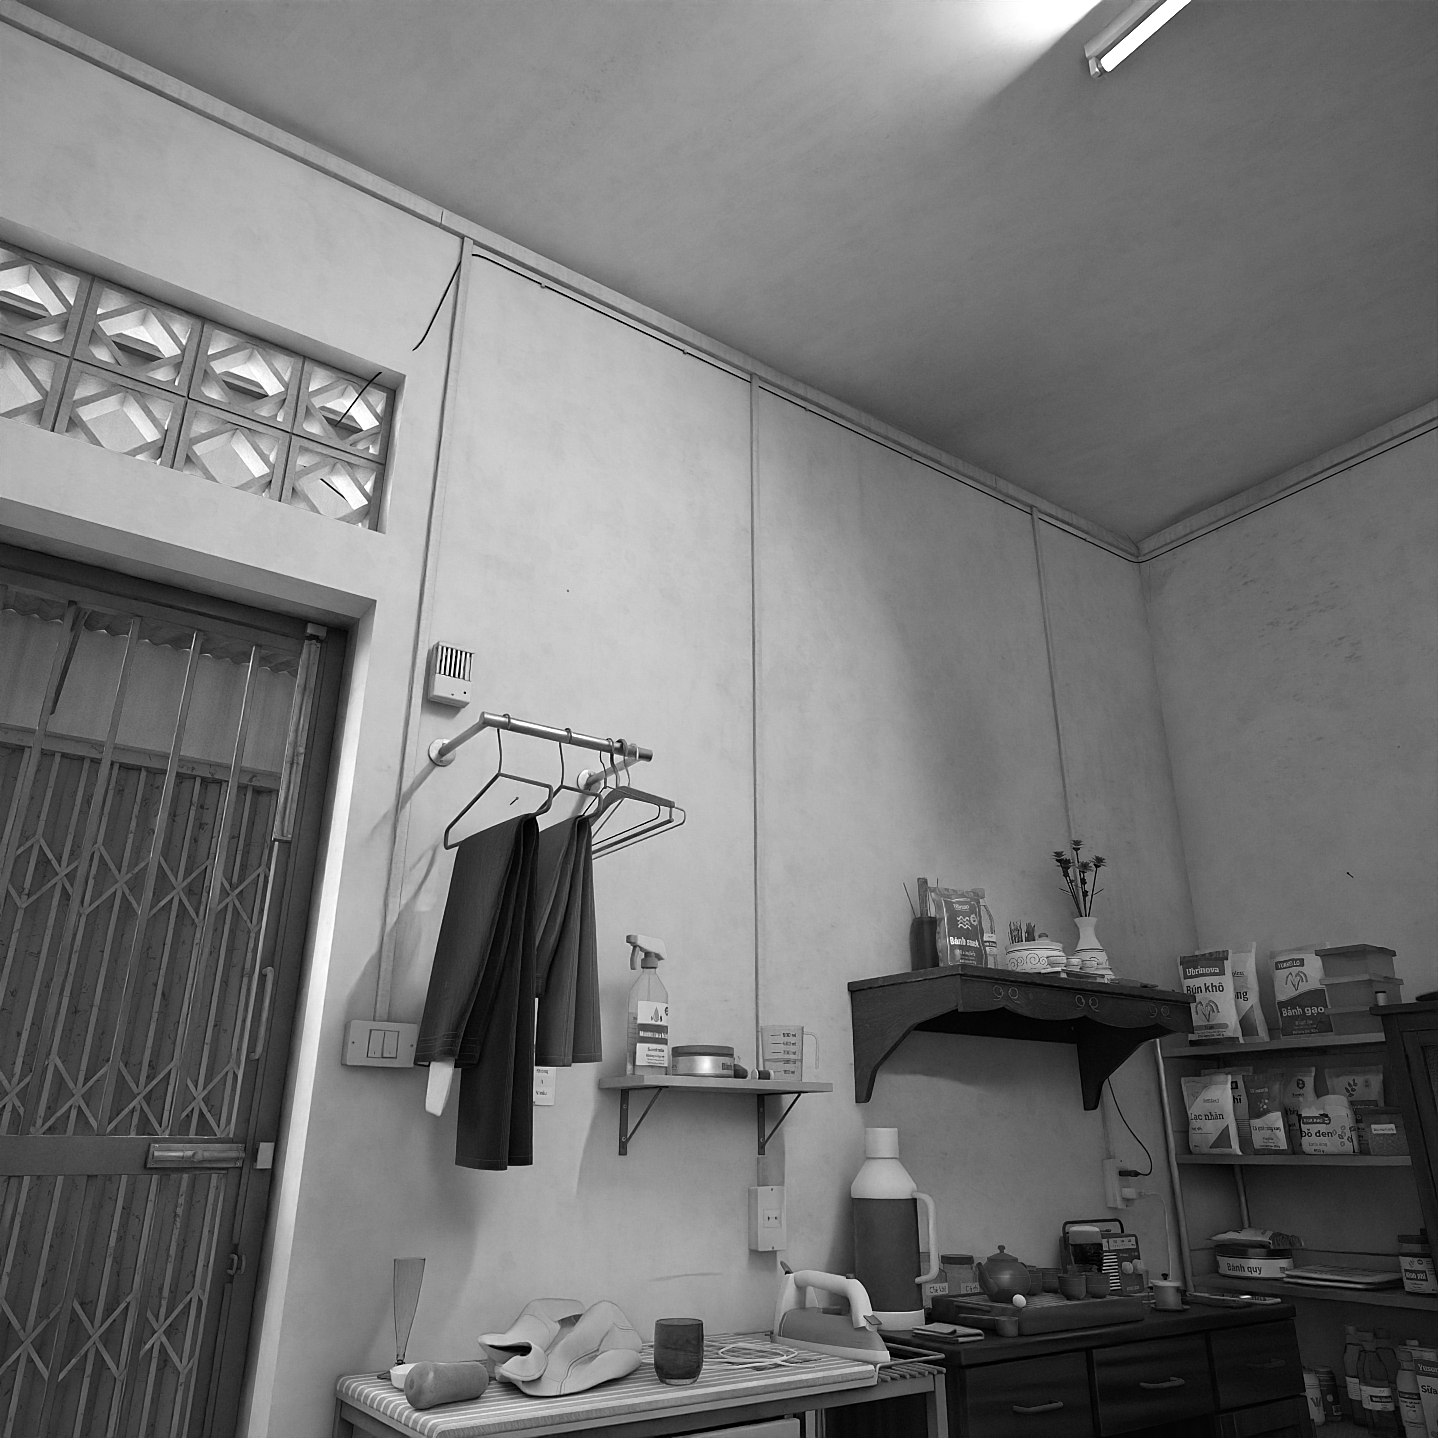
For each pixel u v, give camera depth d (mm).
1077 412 3422
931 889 2629
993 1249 2702
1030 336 3103
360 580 2257
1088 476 3747
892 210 2687
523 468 2586
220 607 2251
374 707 2191
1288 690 3542
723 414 3044
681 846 2523
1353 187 2620
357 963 2022
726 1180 2330
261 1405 1774
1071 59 2314
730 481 2979
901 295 2955
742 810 2659
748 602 2881
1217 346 3140
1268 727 3570
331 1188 1884
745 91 2386
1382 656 3323
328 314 2403
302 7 2212
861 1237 2325
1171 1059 3338
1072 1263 2742
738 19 2234
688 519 2846
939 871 2995
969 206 2675
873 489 3331
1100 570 3952
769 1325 2287
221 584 2204
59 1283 3784
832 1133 2526
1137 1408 2245
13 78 2150
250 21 2240
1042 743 3440
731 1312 2246
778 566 2988
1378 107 2419
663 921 2434
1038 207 2678
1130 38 2197
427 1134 2003
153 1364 3828
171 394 2209
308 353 2407
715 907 2527
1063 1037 3059
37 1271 3731
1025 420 3460
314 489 5087
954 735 3204
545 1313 1839
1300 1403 2548
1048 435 3532
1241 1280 2935
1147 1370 2294
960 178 2598
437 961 1968
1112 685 3771
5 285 2138
